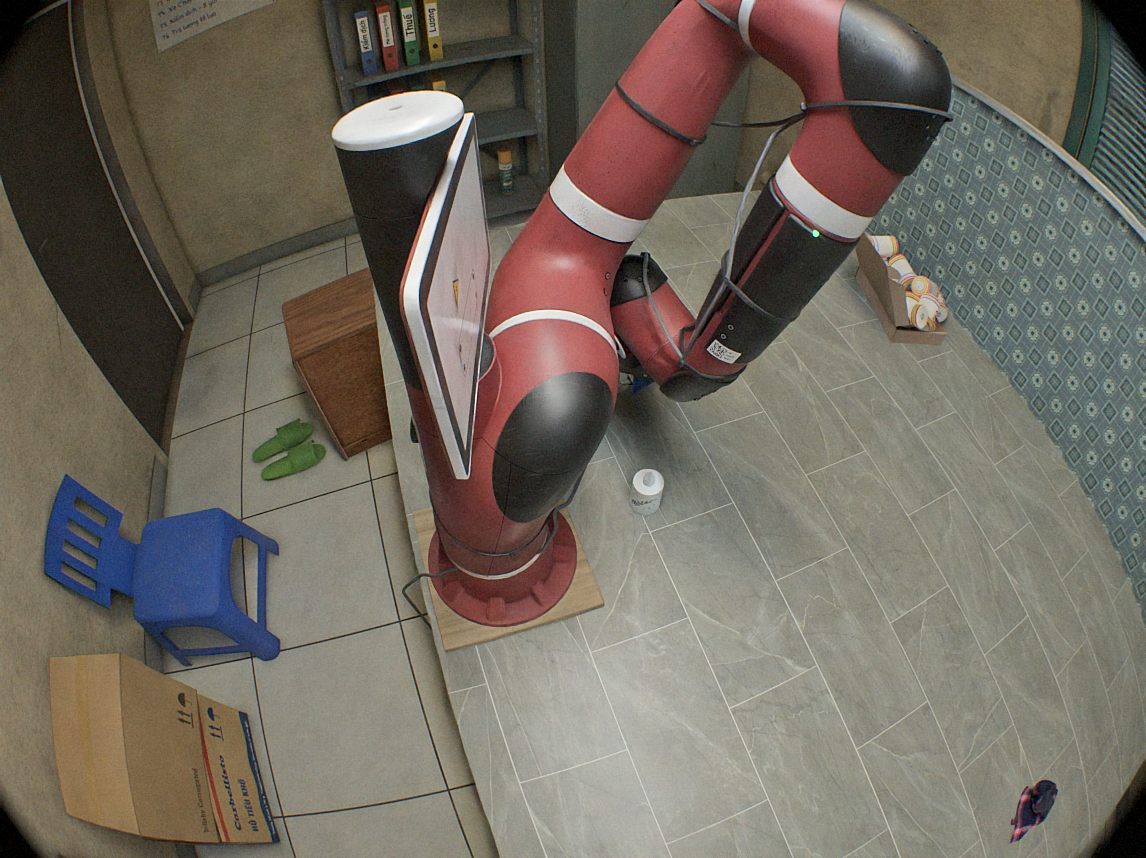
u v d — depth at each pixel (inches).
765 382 38.21
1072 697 21.10
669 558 30.32
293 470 67.96
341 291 61.26
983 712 22.44
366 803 43.99
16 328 34.76
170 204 80.41
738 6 12.73
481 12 77.34
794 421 36.02
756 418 36.23
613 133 17.59
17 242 33.75
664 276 25.18
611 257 21.55
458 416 13.58
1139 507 24.07
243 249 95.91
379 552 62.00
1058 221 27.47
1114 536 27.17
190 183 79.58
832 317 42.70
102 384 54.20
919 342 40.76
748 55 15.43
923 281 39.90
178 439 72.77
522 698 25.67
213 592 45.97
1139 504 24.07
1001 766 19.90
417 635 55.90
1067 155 23.22
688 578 29.54
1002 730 21.37
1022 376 36.48
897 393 37.51
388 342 41.43
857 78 10.81
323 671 52.79
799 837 20.10
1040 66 32.09
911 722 23.07
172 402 77.73
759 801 21.66
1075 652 23.07
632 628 27.90
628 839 20.96
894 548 29.81
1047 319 32.00
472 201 15.92
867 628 26.89
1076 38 22.80
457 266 13.65
